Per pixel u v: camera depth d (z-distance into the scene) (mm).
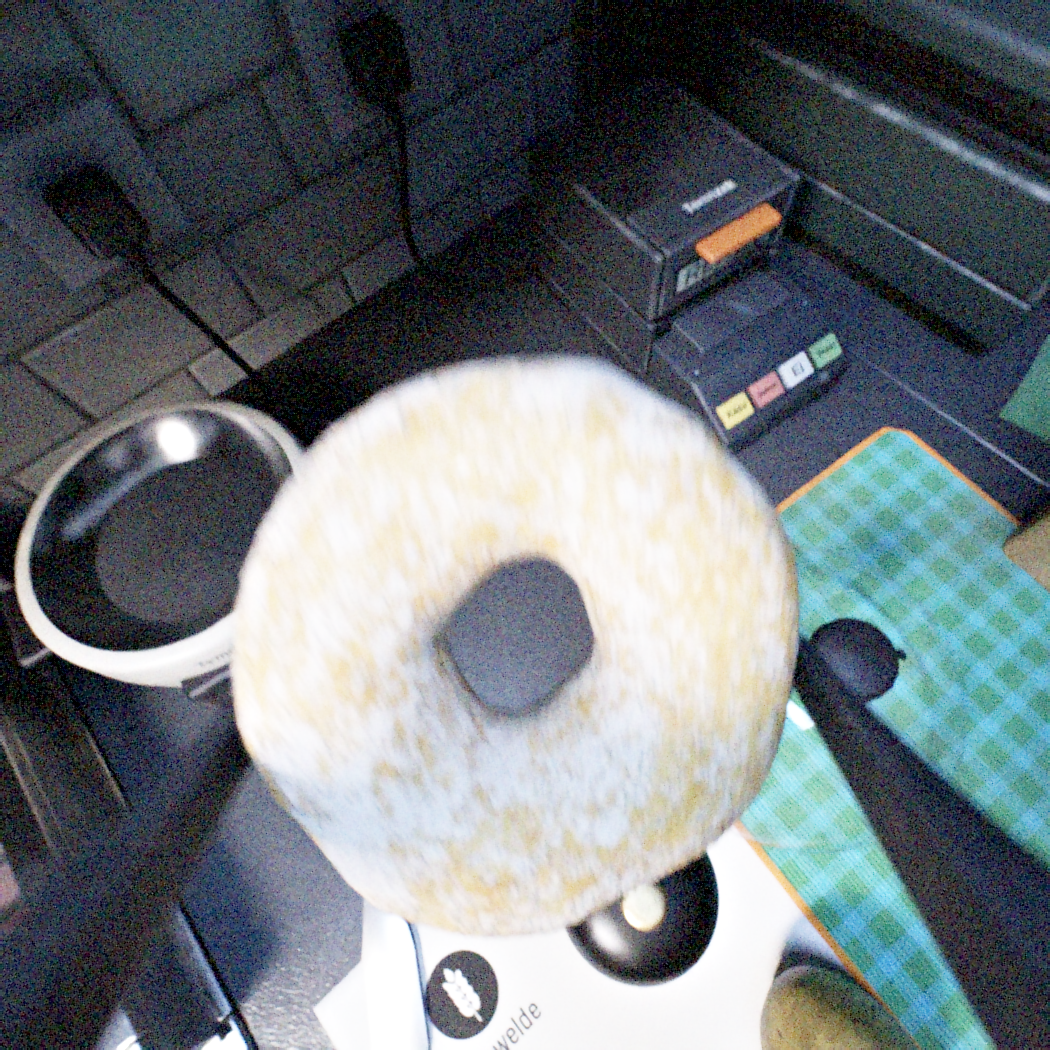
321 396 529
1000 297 450
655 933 201
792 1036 293
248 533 415
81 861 77
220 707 405
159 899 81
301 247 498
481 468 89
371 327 557
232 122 404
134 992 317
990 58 371
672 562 91
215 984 362
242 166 427
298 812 94
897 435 478
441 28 452
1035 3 369
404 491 89
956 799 74
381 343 549
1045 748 383
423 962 360
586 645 429
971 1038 329
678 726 93
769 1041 302
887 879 360
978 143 410
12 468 466
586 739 97
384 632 92
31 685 420
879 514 452
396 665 95
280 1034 351
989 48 369
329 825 92
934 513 450
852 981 344
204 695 380
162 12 344
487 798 95
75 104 330
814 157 491
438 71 473
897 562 437
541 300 558
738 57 486
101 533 422
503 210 607
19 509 493
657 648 94
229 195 434
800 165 505
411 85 416
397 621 93
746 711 93
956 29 375
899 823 77
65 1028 65
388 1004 348
